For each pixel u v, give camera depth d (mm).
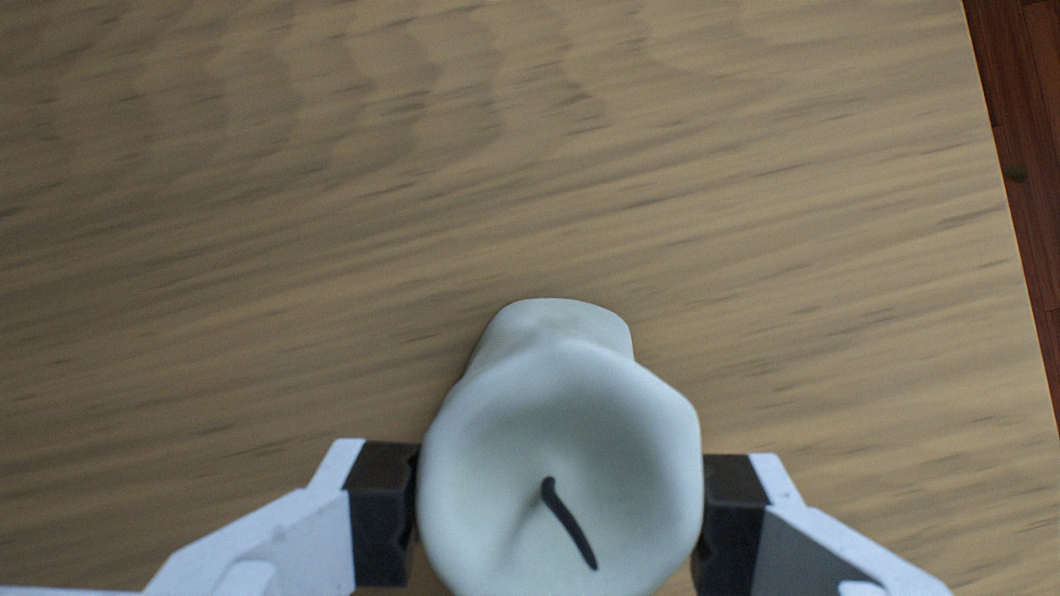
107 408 213
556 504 96
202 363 213
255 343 213
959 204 216
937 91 216
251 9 212
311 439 214
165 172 212
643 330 215
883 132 216
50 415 212
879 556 89
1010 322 217
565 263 214
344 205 213
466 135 213
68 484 213
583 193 214
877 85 215
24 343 212
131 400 213
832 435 216
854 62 215
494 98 213
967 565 218
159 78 212
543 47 214
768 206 215
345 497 101
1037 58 1023
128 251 212
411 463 111
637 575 102
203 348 213
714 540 103
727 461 112
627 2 214
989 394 217
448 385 214
